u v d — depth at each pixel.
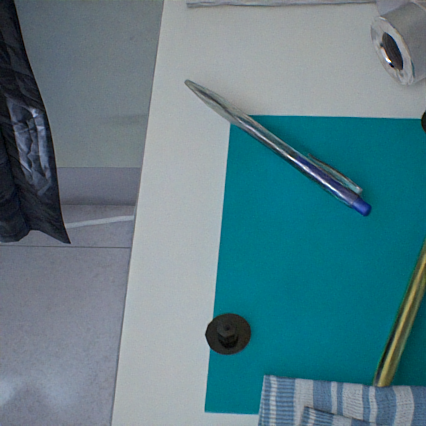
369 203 0.578
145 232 0.587
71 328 1.397
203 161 0.608
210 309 0.558
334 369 0.529
